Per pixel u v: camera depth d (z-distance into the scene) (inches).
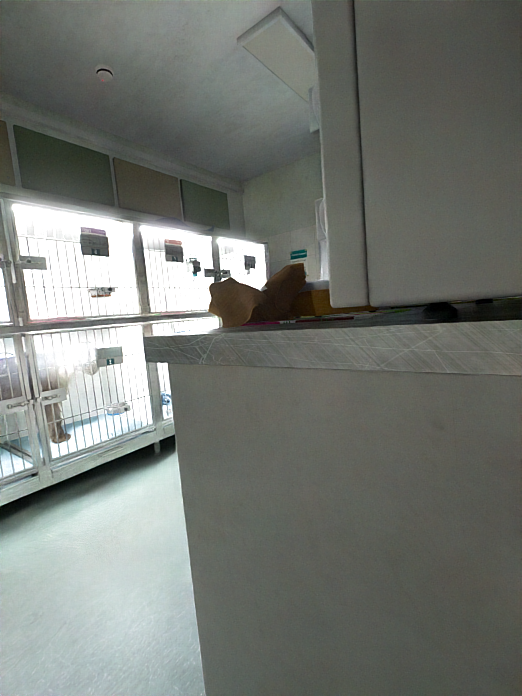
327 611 11.18
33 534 61.96
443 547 8.65
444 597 8.81
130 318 85.18
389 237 9.18
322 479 10.60
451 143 8.05
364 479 9.73
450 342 7.93
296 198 144.48
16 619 43.81
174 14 69.45
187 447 14.54
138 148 117.99
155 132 112.01
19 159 89.03
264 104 102.01
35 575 51.45
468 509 8.18
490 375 7.55
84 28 70.89
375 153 9.10
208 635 15.49
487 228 7.85
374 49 8.78
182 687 34.00
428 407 8.42
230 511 13.42
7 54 75.79
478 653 8.49
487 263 7.94
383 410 9.12
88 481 81.46
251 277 123.45
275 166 146.14
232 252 139.86
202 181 141.50
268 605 12.83
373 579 9.99
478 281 8.09
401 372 8.71
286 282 17.74
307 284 18.21
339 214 9.97
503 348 7.33
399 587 9.53
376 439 9.35
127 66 82.34
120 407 83.52
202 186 139.64
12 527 64.79
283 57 81.65
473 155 7.82
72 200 100.67
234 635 14.33
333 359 9.81
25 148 90.00
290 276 17.81
